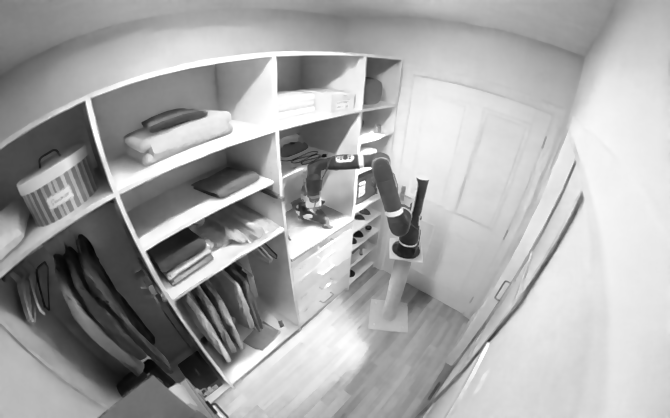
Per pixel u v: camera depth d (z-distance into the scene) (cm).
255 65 101.5
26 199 48.8
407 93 177.1
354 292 281.6
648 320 8.3
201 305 179.5
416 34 143.7
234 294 170.7
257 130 116.4
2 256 42.4
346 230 221.7
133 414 46.6
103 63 68.4
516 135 149.1
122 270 133.4
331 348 233.2
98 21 44.2
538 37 93.6
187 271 126.0
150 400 50.2
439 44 140.3
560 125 124.5
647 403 5.7
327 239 205.8
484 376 62.4
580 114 68.9
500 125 152.2
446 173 199.2
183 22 86.2
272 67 97.2
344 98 146.5
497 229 196.8
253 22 115.9
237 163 155.8
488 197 188.0
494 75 133.4
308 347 232.3
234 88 118.8
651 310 8.3
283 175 162.7
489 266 223.6
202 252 129.1
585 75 74.5
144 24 71.1
